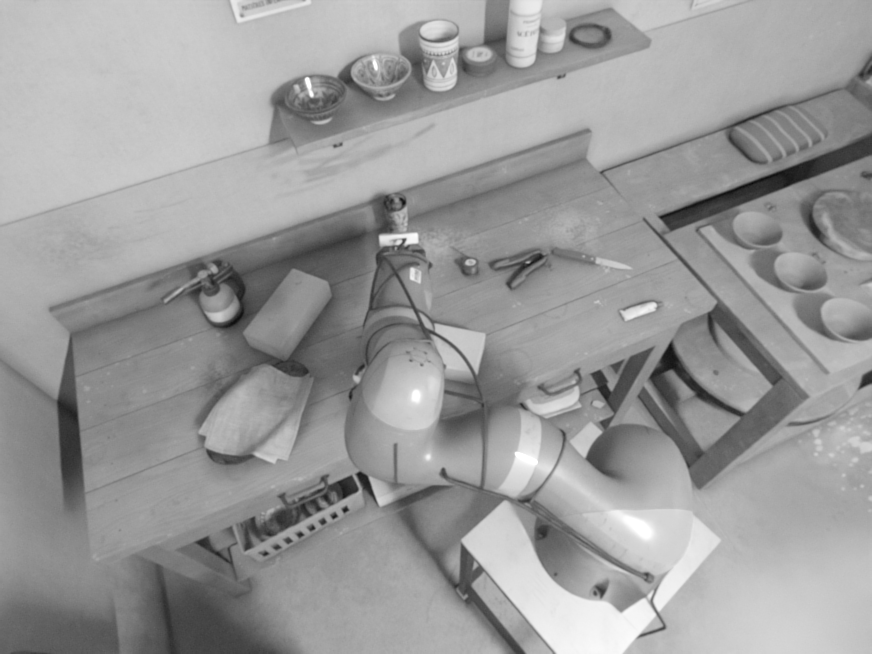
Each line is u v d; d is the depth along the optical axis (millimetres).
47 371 1593
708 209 2283
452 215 1678
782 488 2023
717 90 1827
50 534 1415
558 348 1407
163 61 1091
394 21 1216
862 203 1700
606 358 1510
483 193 1724
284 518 1865
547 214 1663
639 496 828
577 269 1544
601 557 832
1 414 1402
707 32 1609
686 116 1867
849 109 2027
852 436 2118
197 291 1560
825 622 1783
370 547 1974
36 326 1455
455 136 1532
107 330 1500
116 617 1573
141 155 1220
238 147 1299
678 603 1833
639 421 2190
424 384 786
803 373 1432
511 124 1580
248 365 1420
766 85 1911
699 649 1759
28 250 1280
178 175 1288
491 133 1576
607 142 1807
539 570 1190
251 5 1072
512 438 825
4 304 1365
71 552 1477
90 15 984
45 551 1368
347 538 1995
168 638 1837
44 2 943
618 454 879
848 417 2160
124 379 1413
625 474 854
